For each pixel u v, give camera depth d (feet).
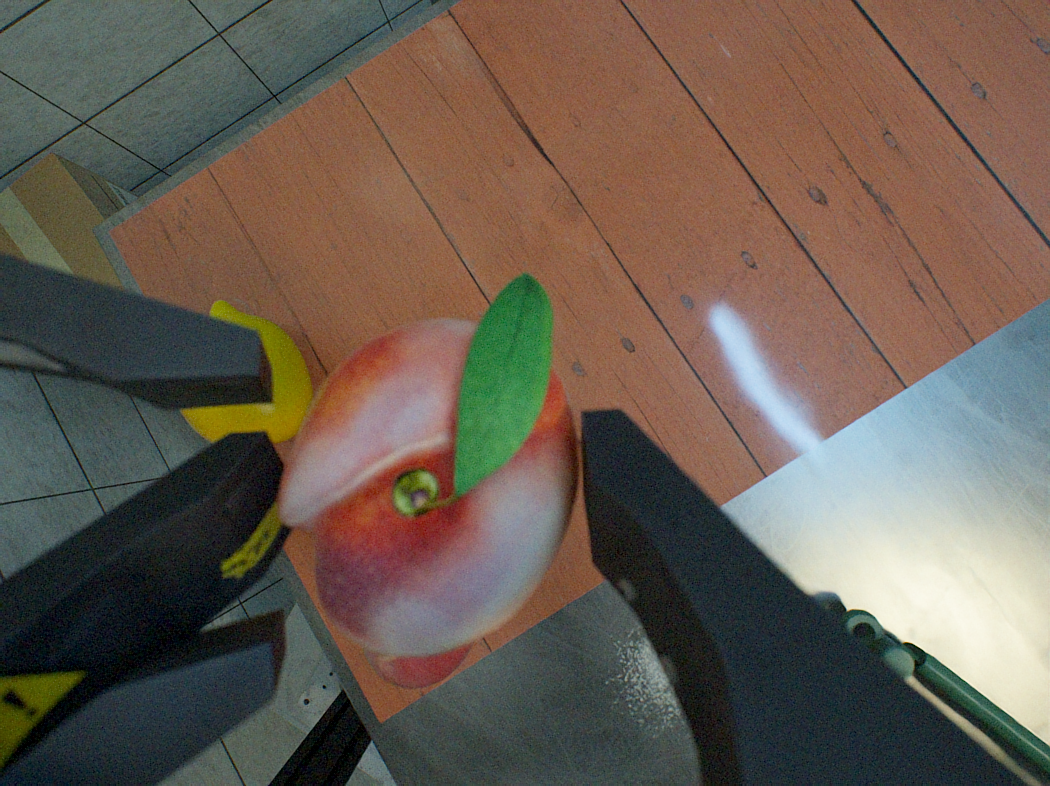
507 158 0.855
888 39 0.827
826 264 0.803
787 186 0.818
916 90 0.817
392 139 0.873
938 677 0.678
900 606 0.757
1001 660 0.741
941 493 0.767
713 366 0.802
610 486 0.233
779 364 0.795
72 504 2.213
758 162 0.825
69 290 0.222
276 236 0.872
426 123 0.871
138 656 0.235
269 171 0.884
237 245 0.876
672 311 0.814
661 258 0.823
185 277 0.878
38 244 2.254
